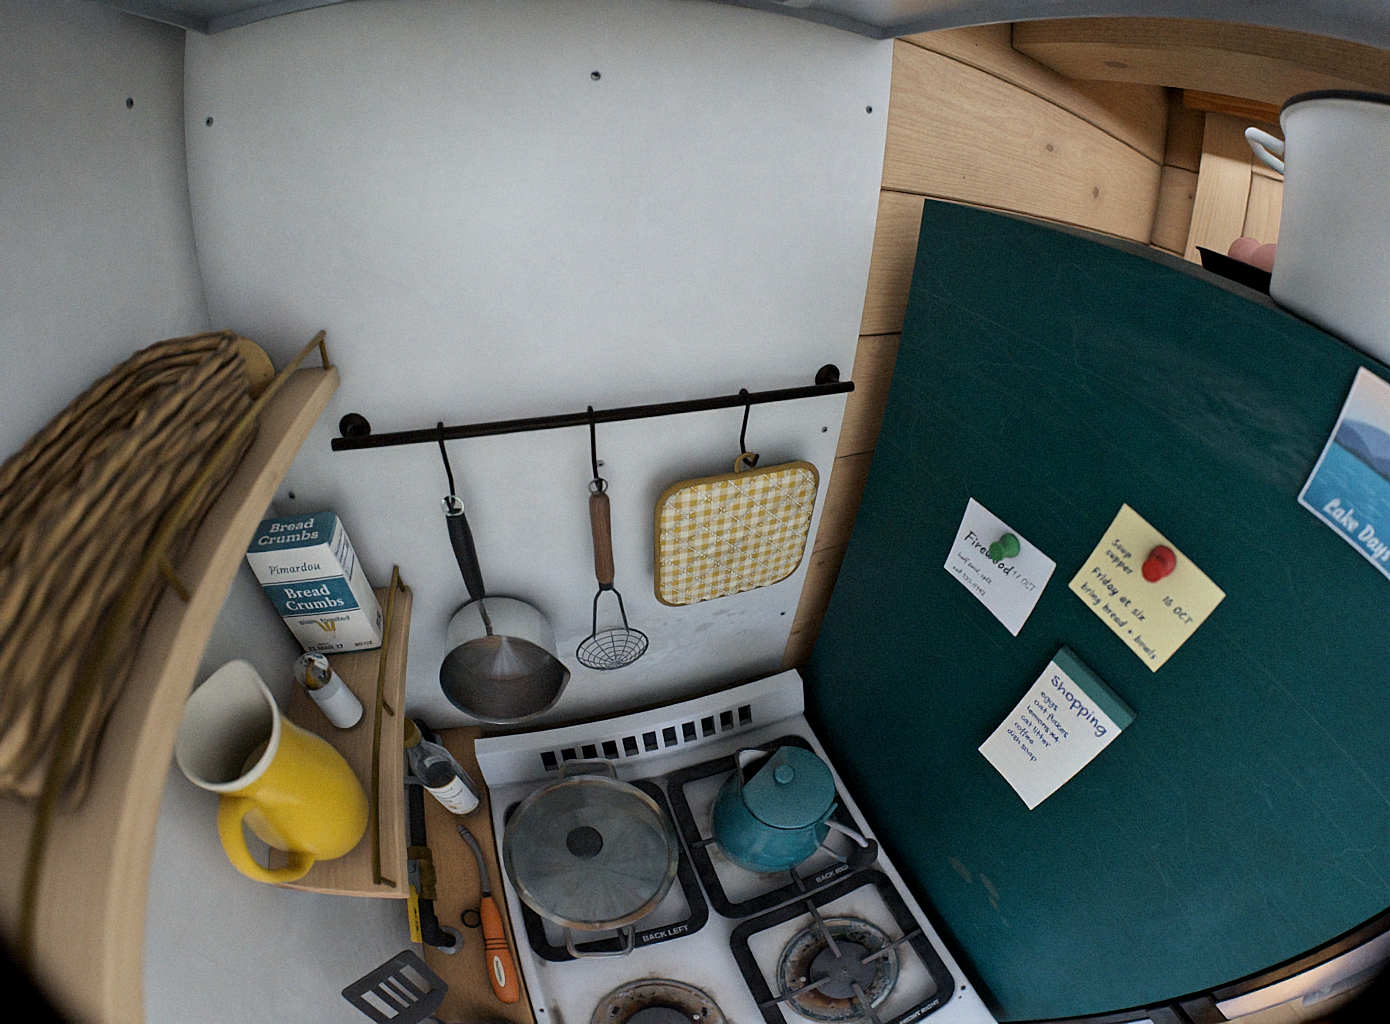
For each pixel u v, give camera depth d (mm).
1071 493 304
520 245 385
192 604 133
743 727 656
